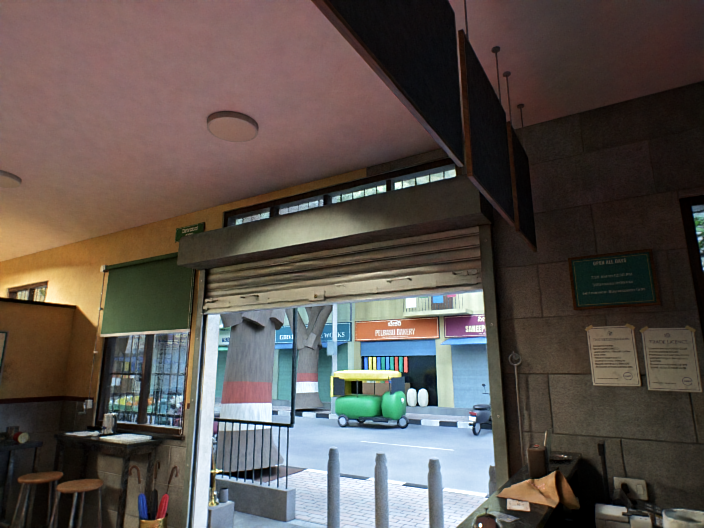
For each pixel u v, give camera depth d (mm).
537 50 2112
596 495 2235
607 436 2258
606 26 1964
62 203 4078
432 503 3948
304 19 1922
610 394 2285
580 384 2362
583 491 2266
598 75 2295
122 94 2449
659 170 2361
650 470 2144
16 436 4104
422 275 2908
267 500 4853
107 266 4791
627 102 2504
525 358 2526
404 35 1067
